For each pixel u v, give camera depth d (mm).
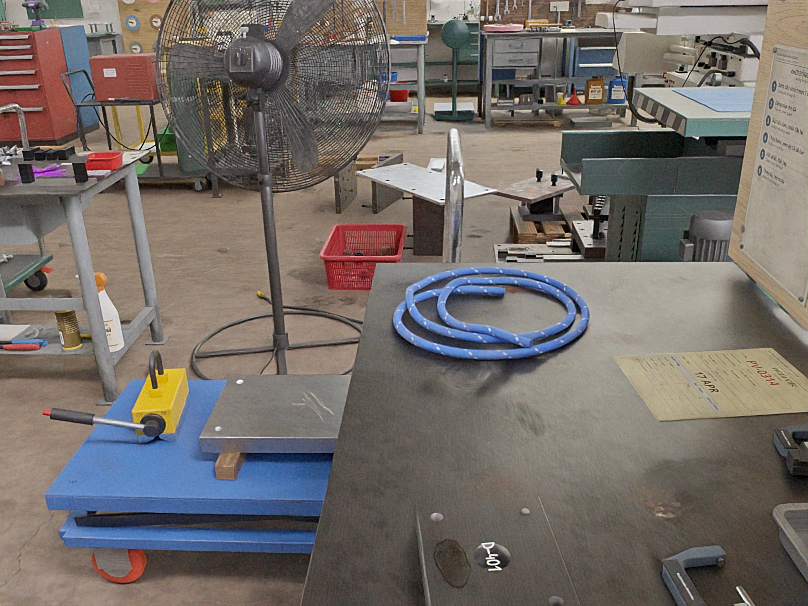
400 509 664
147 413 1688
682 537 621
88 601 1671
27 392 2554
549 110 7498
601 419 791
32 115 6451
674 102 2163
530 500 633
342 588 578
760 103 1061
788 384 846
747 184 1109
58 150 2124
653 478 695
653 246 2238
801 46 938
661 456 727
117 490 1568
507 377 880
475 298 1100
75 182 2184
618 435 762
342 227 3683
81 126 4802
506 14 6979
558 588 540
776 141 1006
